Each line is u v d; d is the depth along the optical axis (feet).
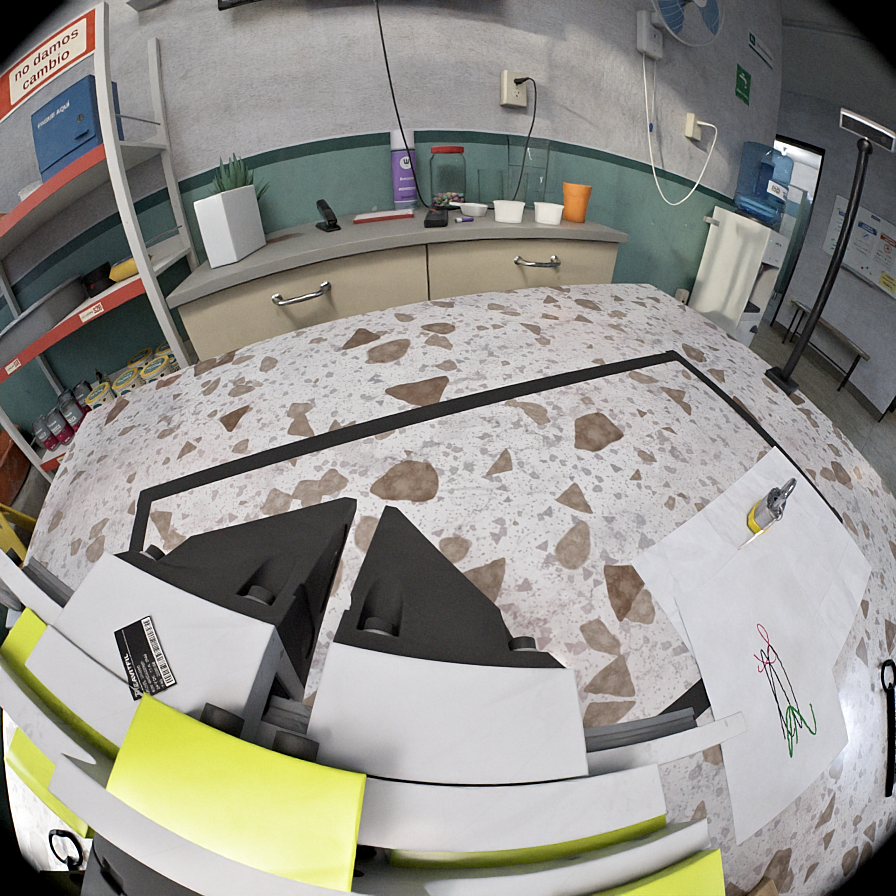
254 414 1.114
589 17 1.343
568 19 1.388
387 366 1.284
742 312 3.754
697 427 1.033
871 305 3.895
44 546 0.651
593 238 2.086
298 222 2.526
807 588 0.563
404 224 1.985
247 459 0.963
